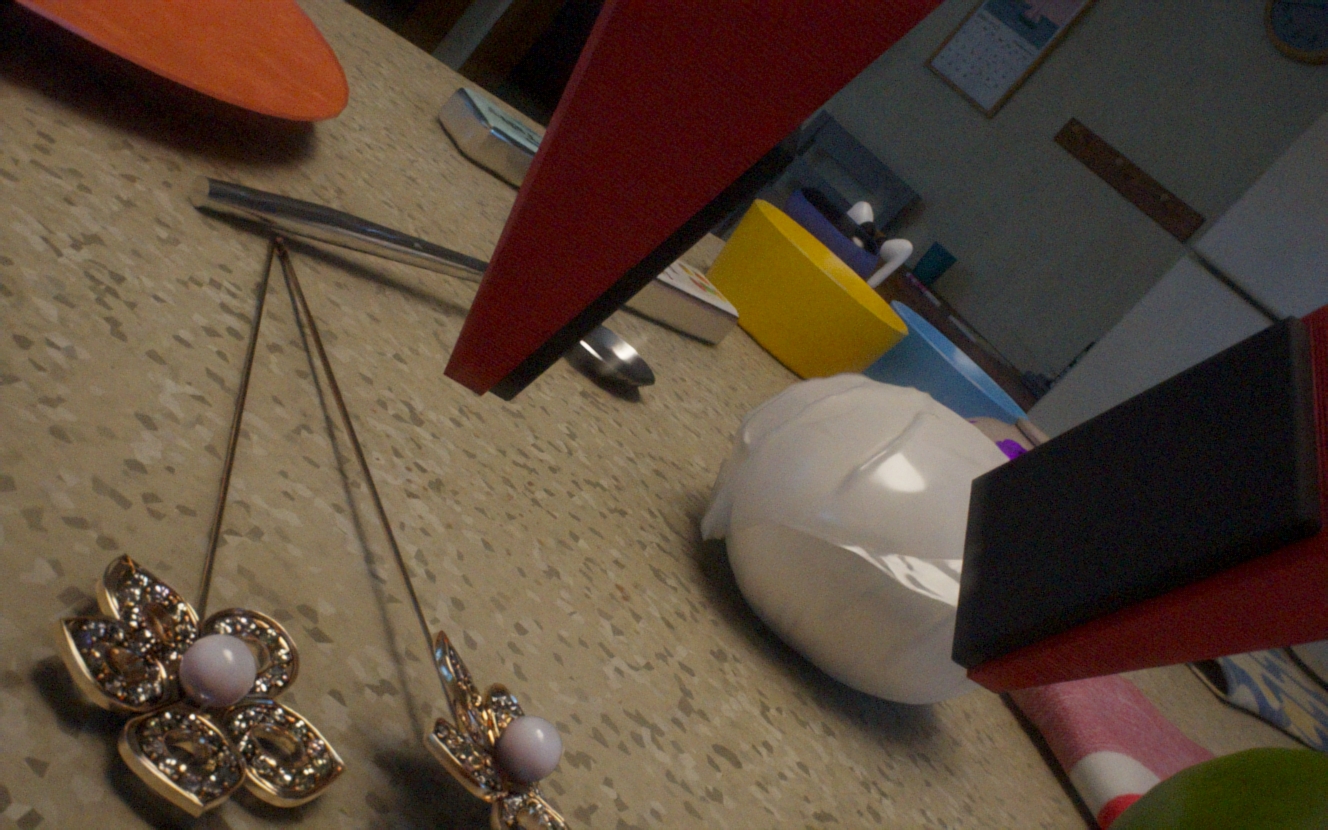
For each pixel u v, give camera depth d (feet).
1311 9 10.661
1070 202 11.506
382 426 0.842
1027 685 0.372
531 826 0.557
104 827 0.449
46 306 0.680
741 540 0.990
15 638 0.488
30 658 0.485
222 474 0.670
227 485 0.657
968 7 12.551
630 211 0.266
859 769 0.941
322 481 0.735
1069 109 11.727
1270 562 0.309
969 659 0.372
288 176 1.090
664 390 1.373
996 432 1.730
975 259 11.865
